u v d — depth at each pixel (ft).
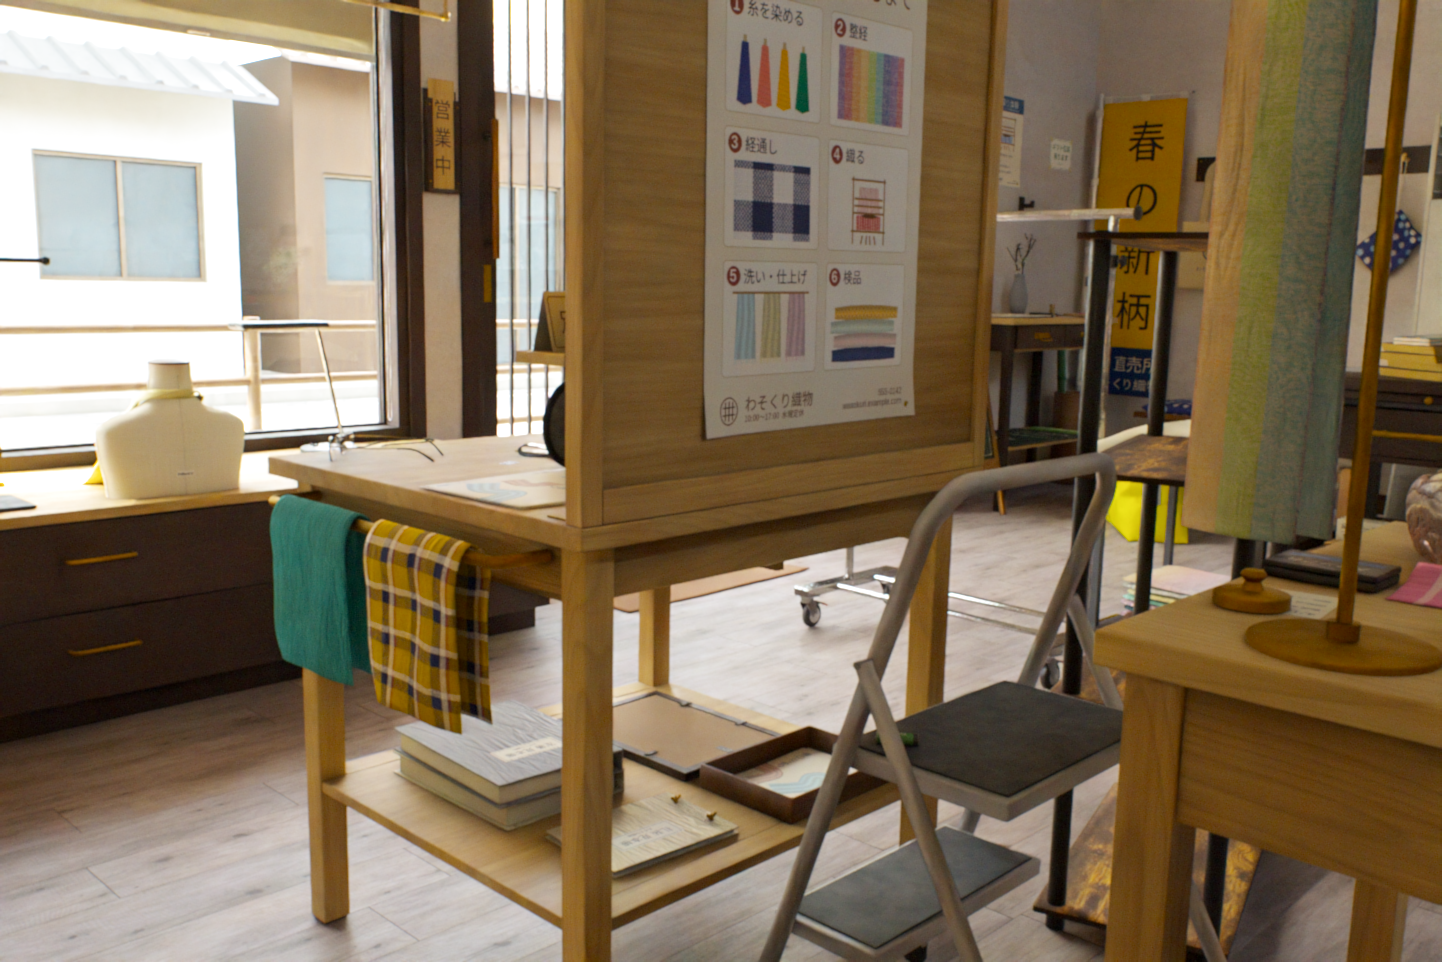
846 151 5.418
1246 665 3.119
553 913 5.159
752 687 10.597
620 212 4.579
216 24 11.461
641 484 4.812
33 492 9.623
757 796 6.175
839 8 5.271
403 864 7.278
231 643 9.908
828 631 12.356
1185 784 3.345
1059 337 19.599
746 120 4.968
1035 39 20.660
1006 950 6.477
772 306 5.204
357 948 6.361
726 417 5.095
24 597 8.786
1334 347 3.252
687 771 6.536
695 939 6.519
